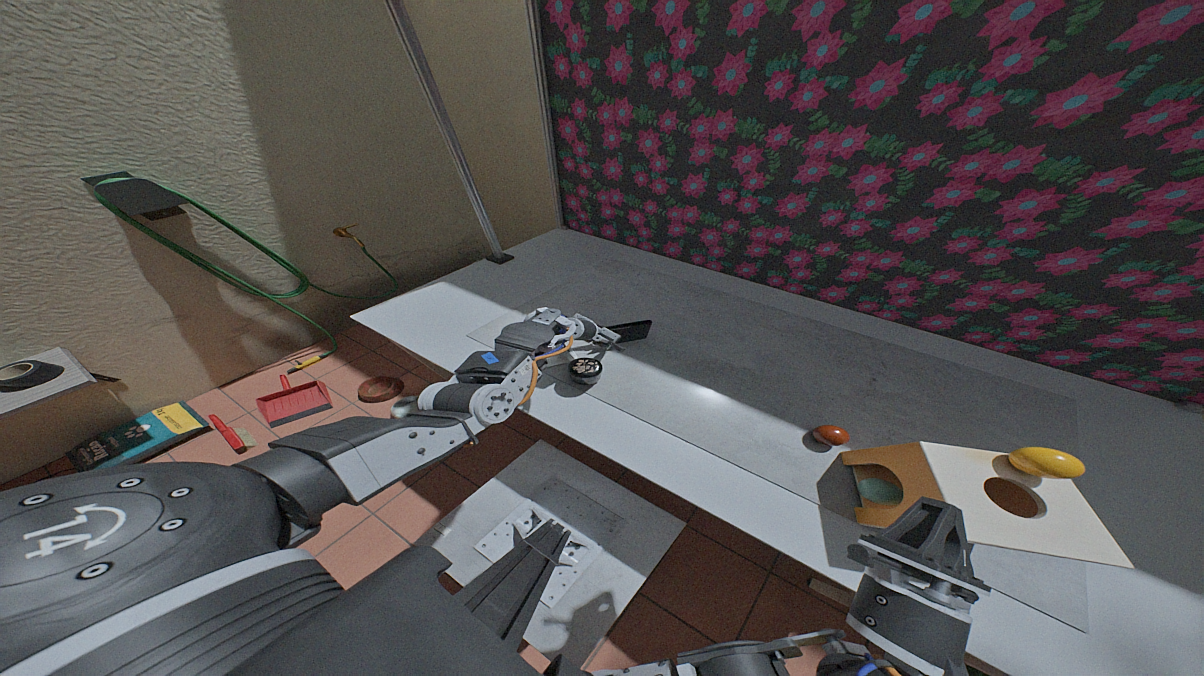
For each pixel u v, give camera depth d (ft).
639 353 2.225
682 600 3.084
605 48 1.896
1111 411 1.946
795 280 2.612
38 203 2.702
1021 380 2.105
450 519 2.320
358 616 0.395
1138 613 1.287
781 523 1.501
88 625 0.321
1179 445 1.796
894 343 2.330
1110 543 1.064
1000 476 1.215
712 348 2.265
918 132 1.549
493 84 3.588
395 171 4.475
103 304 3.362
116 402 4.009
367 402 4.591
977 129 1.449
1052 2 1.118
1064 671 1.171
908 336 2.382
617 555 2.177
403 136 4.257
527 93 3.483
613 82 2.031
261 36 2.926
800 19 1.432
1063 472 1.107
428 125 4.378
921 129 1.536
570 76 2.129
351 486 0.651
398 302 2.597
